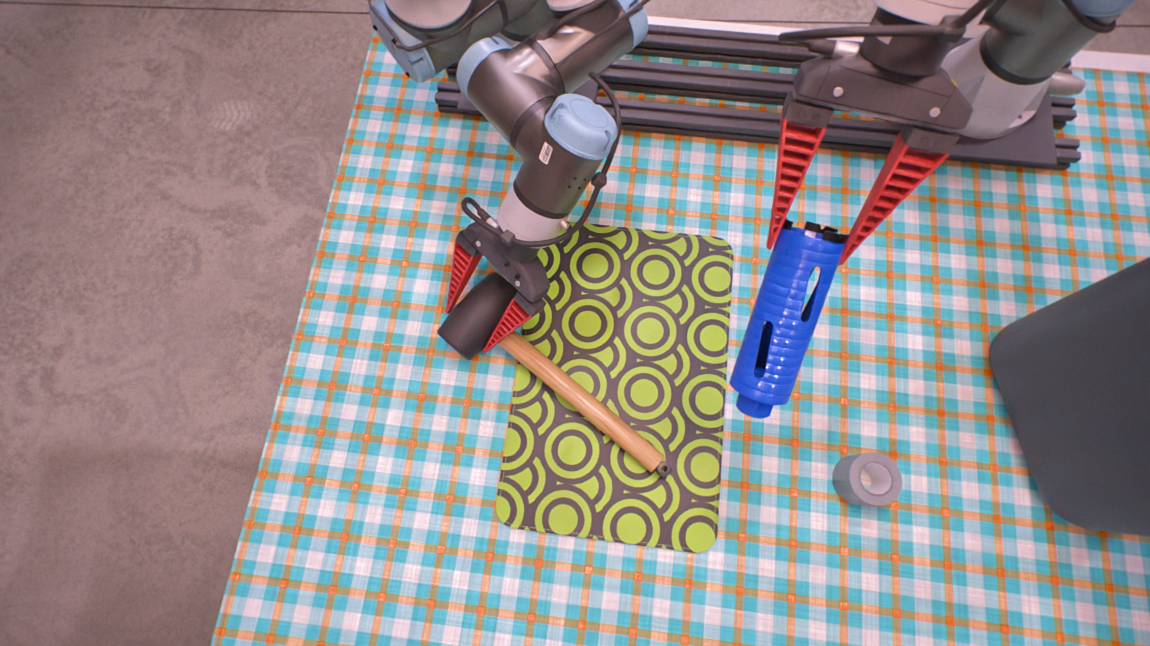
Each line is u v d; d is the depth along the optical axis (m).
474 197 0.819
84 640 1.338
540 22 0.720
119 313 1.546
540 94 0.547
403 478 0.719
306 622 0.678
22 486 1.432
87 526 1.404
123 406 1.479
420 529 0.702
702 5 1.771
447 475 0.719
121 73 1.748
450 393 0.746
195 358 1.509
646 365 0.746
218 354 1.510
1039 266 0.775
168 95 1.724
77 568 1.379
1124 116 0.831
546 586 0.683
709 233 0.797
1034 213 0.795
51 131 1.699
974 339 0.750
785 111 0.414
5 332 1.538
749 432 0.725
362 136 0.849
